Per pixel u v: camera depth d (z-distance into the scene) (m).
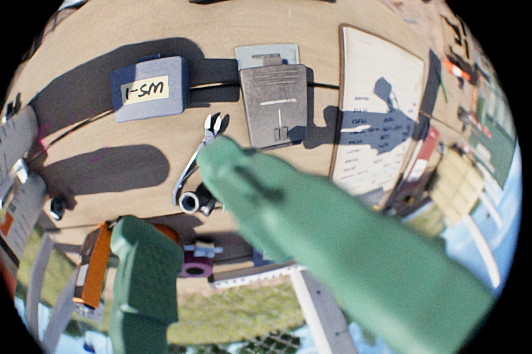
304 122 0.162
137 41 0.083
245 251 0.328
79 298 0.095
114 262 0.271
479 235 0.464
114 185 0.167
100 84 0.093
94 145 0.128
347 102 0.166
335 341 0.380
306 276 0.603
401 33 0.099
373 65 0.135
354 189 0.276
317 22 0.104
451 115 0.221
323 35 0.115
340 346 0.360
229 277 0.360
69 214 0.165
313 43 0.121
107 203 0.180
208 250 0.255
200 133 0.162
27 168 0.077
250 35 0.109
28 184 0.073
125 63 0.093
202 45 0.107
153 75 0.084
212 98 0.142
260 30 0.107
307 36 0.115
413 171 0.289
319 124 0.185
